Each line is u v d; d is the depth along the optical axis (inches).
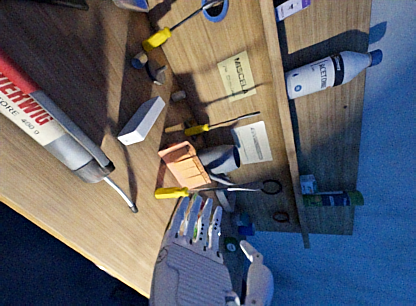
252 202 38.24
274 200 35.78
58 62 11.73
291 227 39.67
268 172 31.65
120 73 16.38
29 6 10.78
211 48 21.90
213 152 25.50
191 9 20.02
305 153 27.10
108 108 14.59
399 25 16.82
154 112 16.11
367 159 25.85
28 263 31.15
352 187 28.41
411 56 17.88
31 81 8.01
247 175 33.65
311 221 36.43
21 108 8.31
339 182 28.55
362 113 21.47
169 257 5.63
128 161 15.51
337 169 27.19
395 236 33.54
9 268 29.07
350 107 21.43
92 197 12.23
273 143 27.67
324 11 17.01
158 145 19.56
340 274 47.86
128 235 14.27
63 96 11.65
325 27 17.69
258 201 37.44
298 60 20.04
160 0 20.36
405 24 16.67
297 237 43.09
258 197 36.65
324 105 22.14
